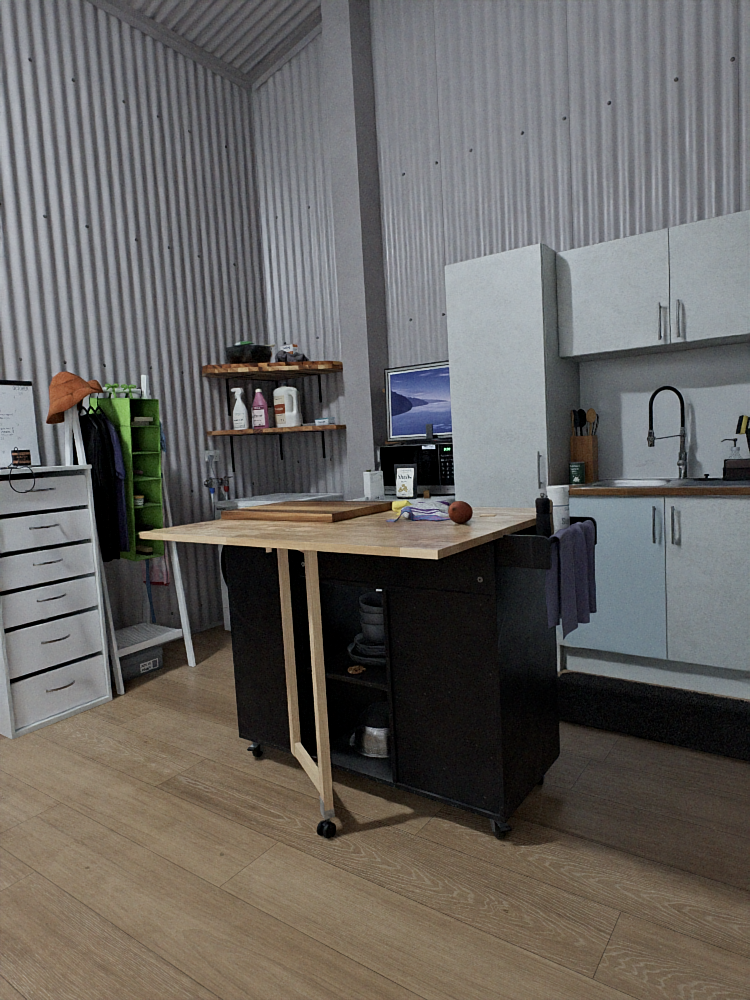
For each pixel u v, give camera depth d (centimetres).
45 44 330.8
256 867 176.4
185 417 404.4
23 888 173.1
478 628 177.0
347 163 382.9
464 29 353.2
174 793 217.3
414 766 194.8
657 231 278.3
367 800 206.4
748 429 282.8
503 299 303.4
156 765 237.6
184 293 402.8
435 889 163.8
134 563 375.3
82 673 293.5
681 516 267.8
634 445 322.2
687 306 274.5
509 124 343.8
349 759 215.4
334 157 387.9
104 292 357.4
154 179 384.0
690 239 271.2
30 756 250.6
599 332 296.8
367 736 219.4
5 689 265.5
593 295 296.6
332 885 167.5
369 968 140.3
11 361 317.4
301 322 443.3
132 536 324.3
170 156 392.9
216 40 403.1
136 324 375.7
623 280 288.4
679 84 296.0
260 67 434.1
